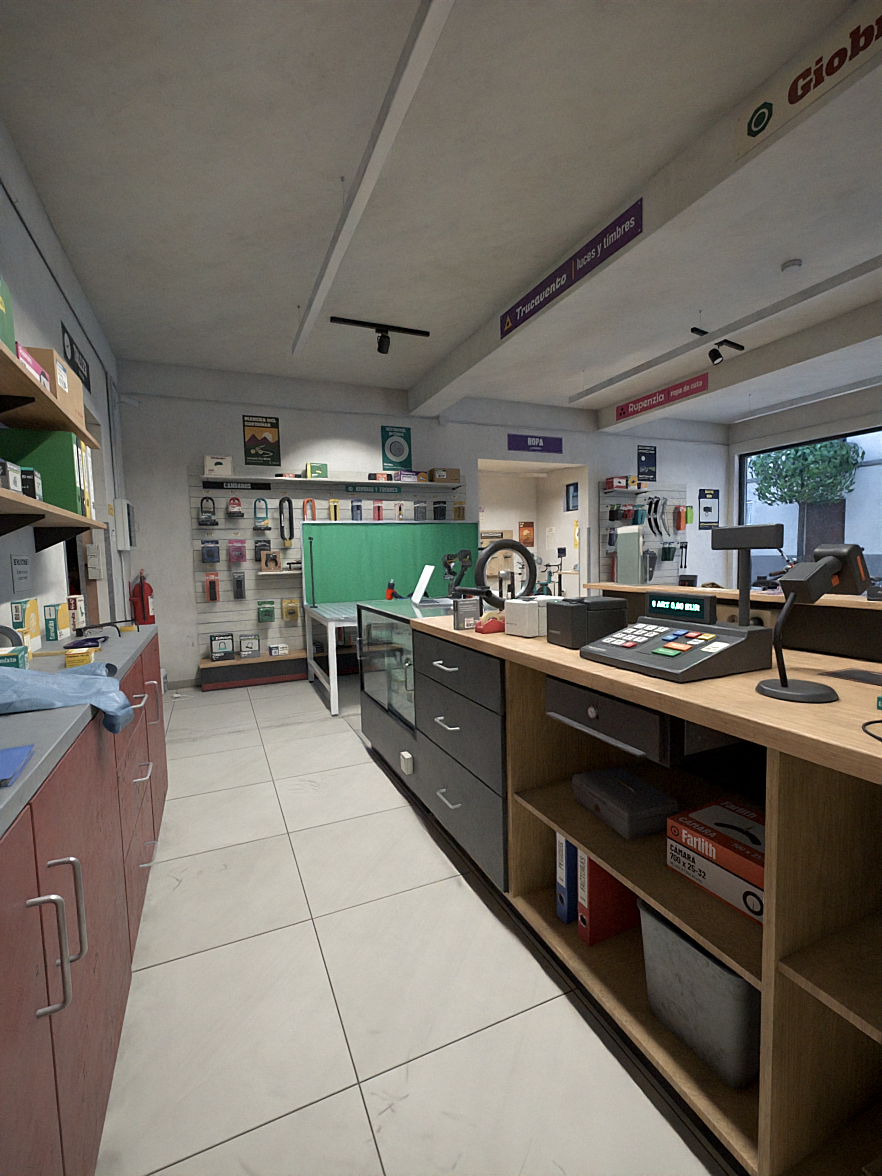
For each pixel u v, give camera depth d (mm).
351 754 3179
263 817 2432
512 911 1740
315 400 5327
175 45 1830
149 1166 1039
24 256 2285
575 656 1377
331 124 2181
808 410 6694
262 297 3606
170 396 4793
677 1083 1056
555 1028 1316
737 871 1053
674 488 7332
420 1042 1288
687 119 2204
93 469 3767
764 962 868
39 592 2216
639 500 7091
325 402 5368
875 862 955
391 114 1807
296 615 5217
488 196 2647
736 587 7839
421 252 3121
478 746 1749
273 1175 1018
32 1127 681
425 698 2174
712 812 1220
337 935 1660
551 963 1524
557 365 5077
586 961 1374
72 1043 864
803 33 1847
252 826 2353
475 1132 1084
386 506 5675
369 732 3099
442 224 2861
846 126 1937
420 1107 1136
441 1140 1071
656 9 1751
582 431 6669
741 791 1551
